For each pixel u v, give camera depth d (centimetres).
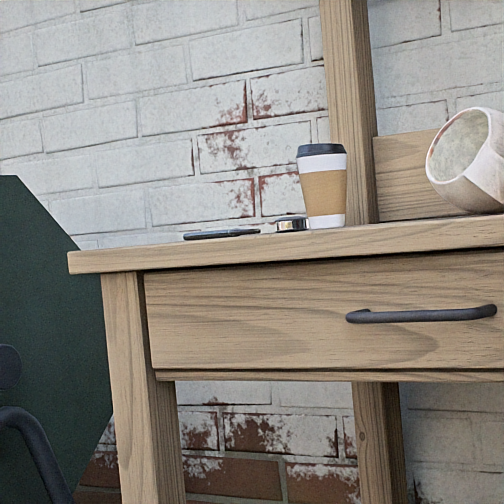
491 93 154.5
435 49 158.7
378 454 159.6
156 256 112.6
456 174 112.8
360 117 156.3
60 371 161.3
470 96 156.3
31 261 157.6
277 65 173.7
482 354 96.9
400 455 161.8
